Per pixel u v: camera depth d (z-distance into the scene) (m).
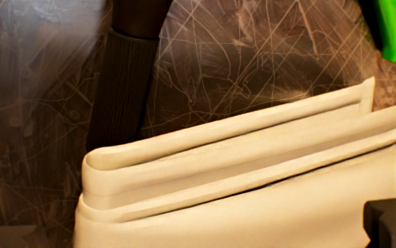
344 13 0.396
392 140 0.396
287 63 0.398
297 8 0.383
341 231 0.376
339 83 0.418
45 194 0.381
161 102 0.380
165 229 0.288
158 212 0.291
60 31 0.341
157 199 0.289
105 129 0.343
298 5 0.382
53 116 0.361
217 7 0.365
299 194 0.334
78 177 0.384
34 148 0.366
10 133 0.357
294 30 0.389
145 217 0.290
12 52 0.337
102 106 0.341
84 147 0.376
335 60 0.409
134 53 0.327
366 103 0.386
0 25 0.329
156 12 0.320
